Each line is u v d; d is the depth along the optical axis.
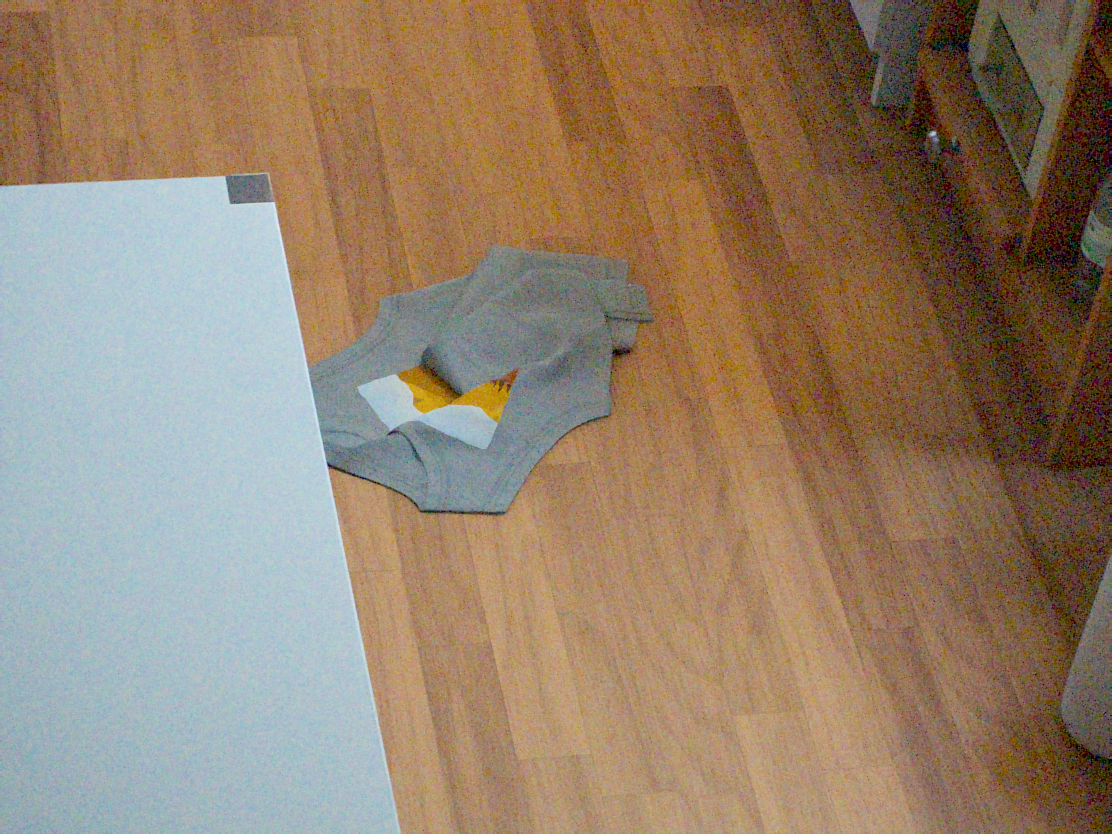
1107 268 2.782
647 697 2.691
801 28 3.448
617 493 2.873
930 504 2.908
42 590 1.508
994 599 2.825
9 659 1.474
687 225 3.173
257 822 1.418
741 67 3.383
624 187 3.207
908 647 2.769
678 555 2.823
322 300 3.027
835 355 3.049
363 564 2.772
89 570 1.521
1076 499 2.935
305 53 3.316
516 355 2.975
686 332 3.050
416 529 2.811
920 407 3.006
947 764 2.672
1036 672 2.763
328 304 3.024
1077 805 2.654
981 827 2.624
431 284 3.062
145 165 3.150
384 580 2.760
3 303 1.657
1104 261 2.933
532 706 2.670
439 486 2.849
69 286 1.673
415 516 2.823
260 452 1.595
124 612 1.504
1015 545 2.880
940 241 3.198
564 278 3.054
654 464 2.907
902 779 2.654
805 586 2.811
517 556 2.800
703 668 2.724
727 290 3.104
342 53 3.323
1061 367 2.923
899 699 2.722
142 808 1.416
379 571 2.768
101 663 1.478
